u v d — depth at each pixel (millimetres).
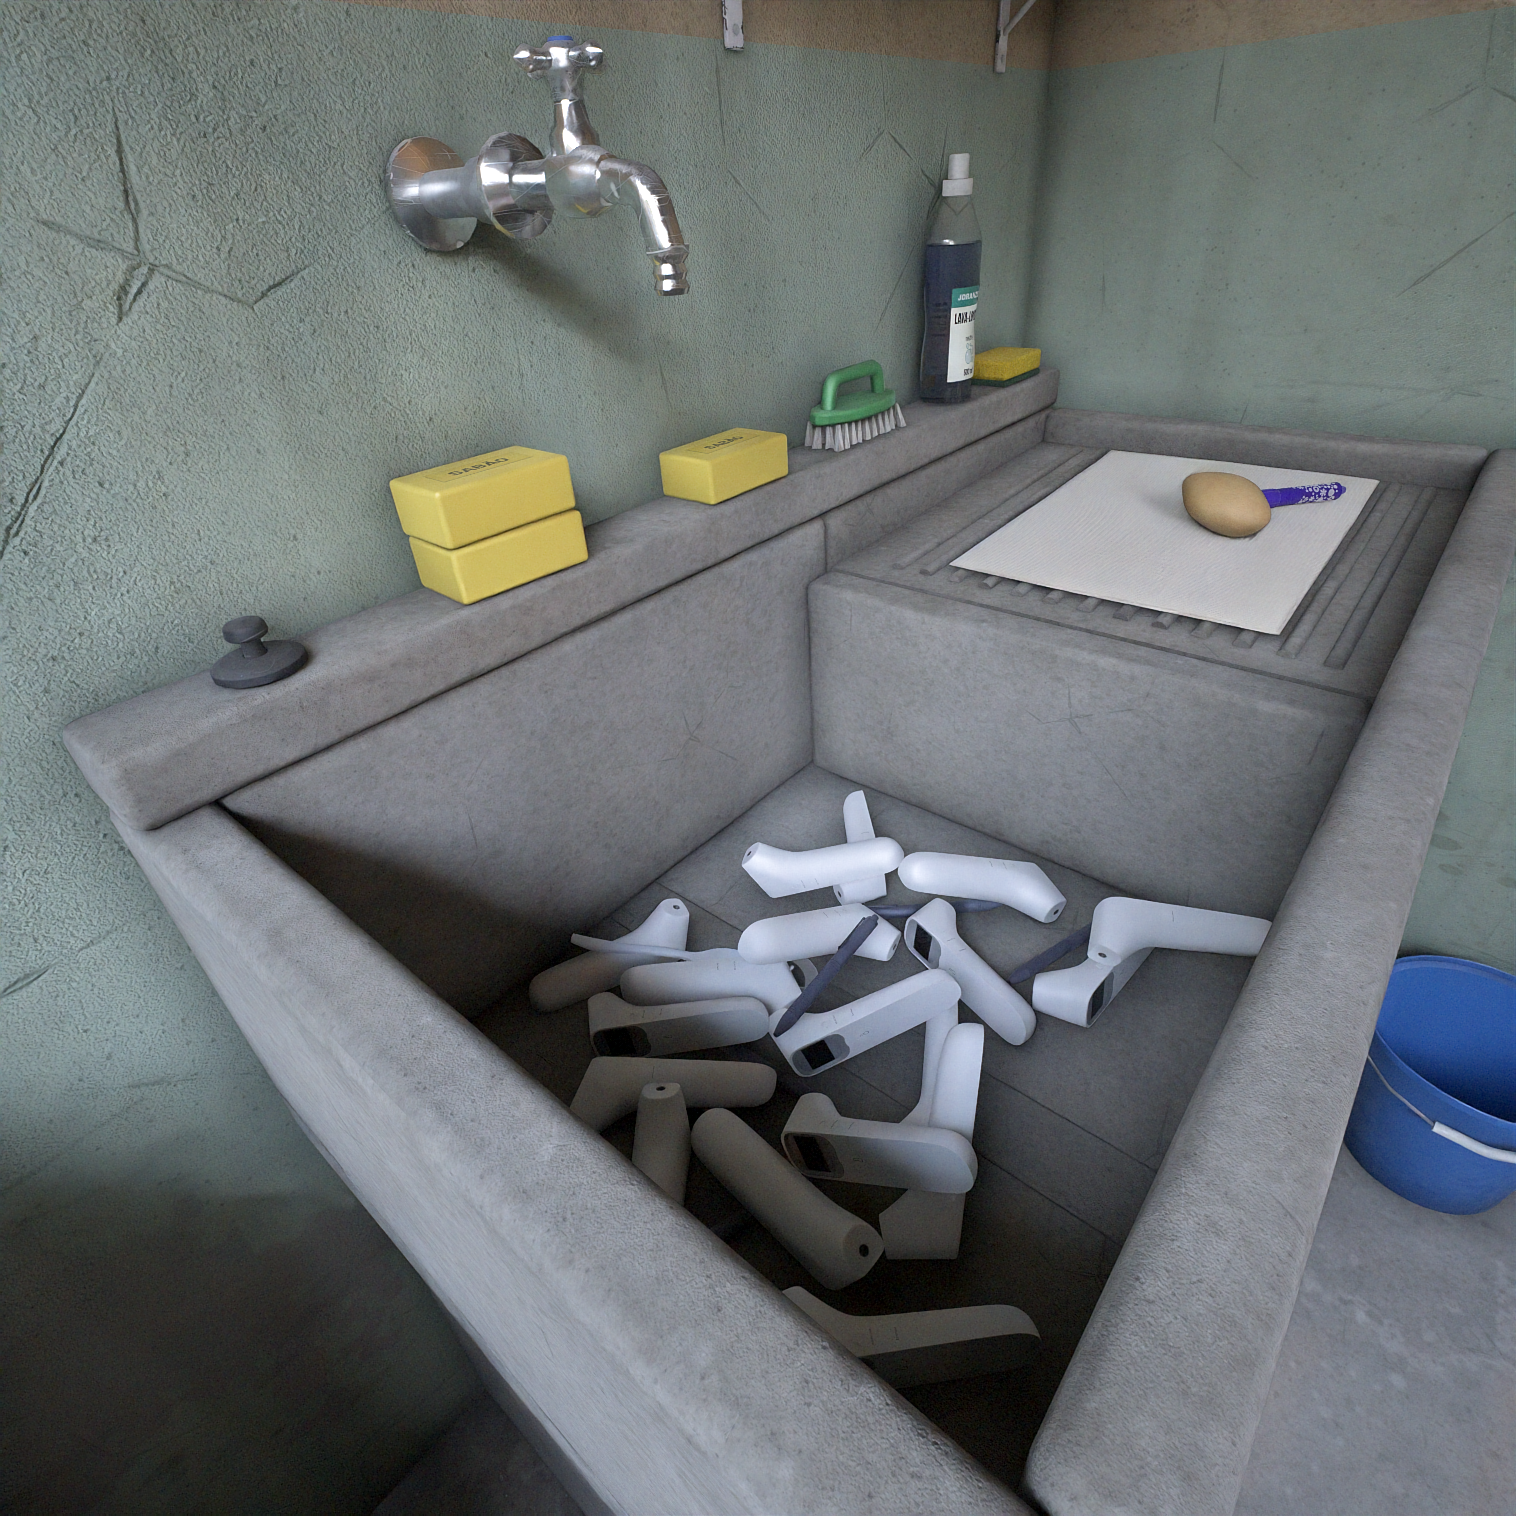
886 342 944
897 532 931
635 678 701
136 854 492
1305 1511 861
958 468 1008
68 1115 540
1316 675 630
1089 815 750
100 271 424
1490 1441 898
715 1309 247
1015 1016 627
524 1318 332
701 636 748
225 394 481
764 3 676
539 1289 275
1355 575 757
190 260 449
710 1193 560
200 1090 603
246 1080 628
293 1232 706
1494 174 830
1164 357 1085
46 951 501
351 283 512
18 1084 512
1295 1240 255
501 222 475
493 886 654
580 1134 297
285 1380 751
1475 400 915
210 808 478
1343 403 989
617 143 617
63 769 478
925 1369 456
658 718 739
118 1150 571
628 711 707
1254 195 955
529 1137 296
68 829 490
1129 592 745
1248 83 915
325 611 563
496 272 579
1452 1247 1058
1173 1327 236
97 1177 566
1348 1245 1067
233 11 431
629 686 699
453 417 588
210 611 510
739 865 832
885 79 810
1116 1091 605
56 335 419
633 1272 256
